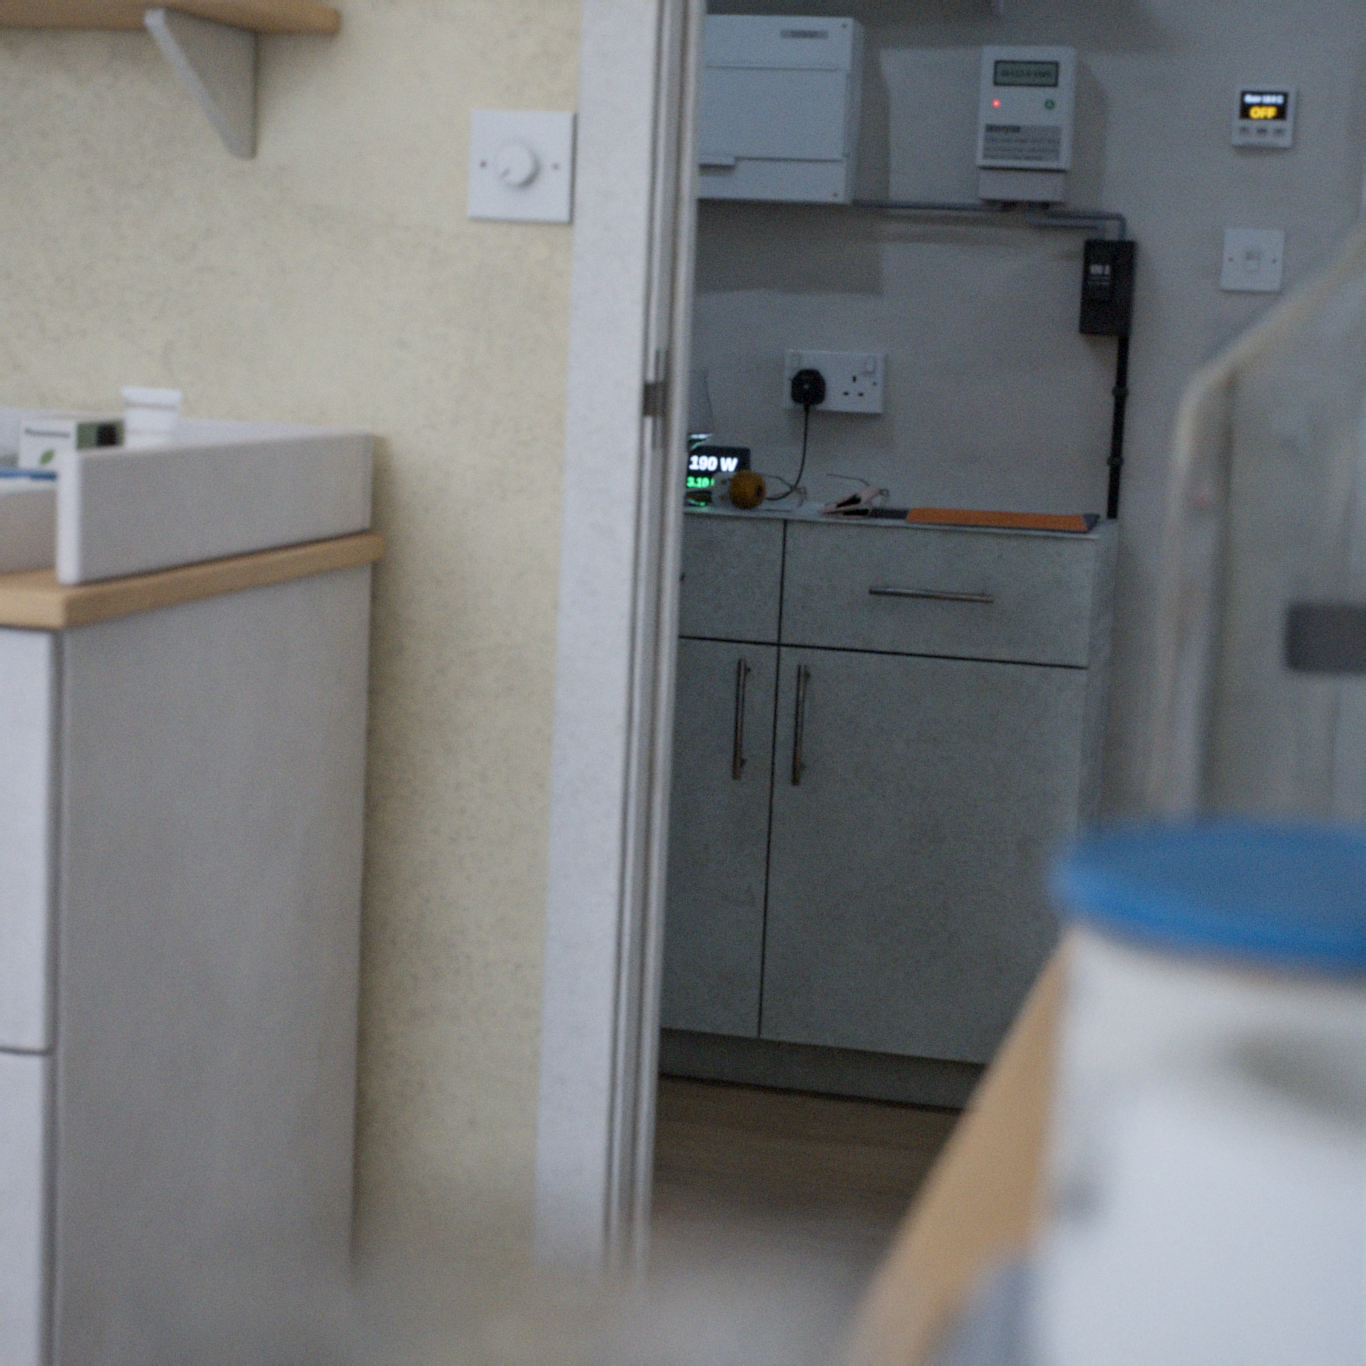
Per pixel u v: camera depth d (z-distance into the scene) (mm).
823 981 3755
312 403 2228
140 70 2231
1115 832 570
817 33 3834
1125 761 3948
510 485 2194
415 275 2192
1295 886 531
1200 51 3800
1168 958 510
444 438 2203
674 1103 3749
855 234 3953
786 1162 3510
